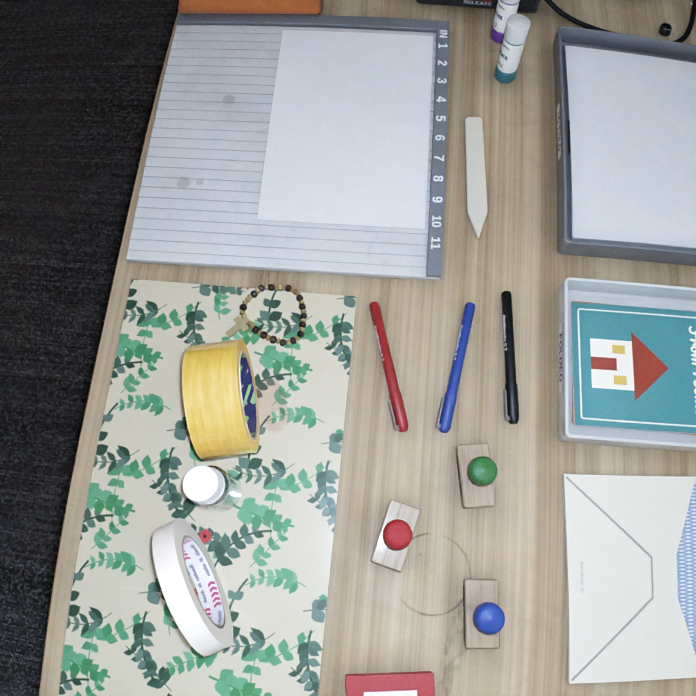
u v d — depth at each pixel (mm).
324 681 557
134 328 654
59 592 582
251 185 692
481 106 727
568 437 590
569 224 678
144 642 566
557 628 566
